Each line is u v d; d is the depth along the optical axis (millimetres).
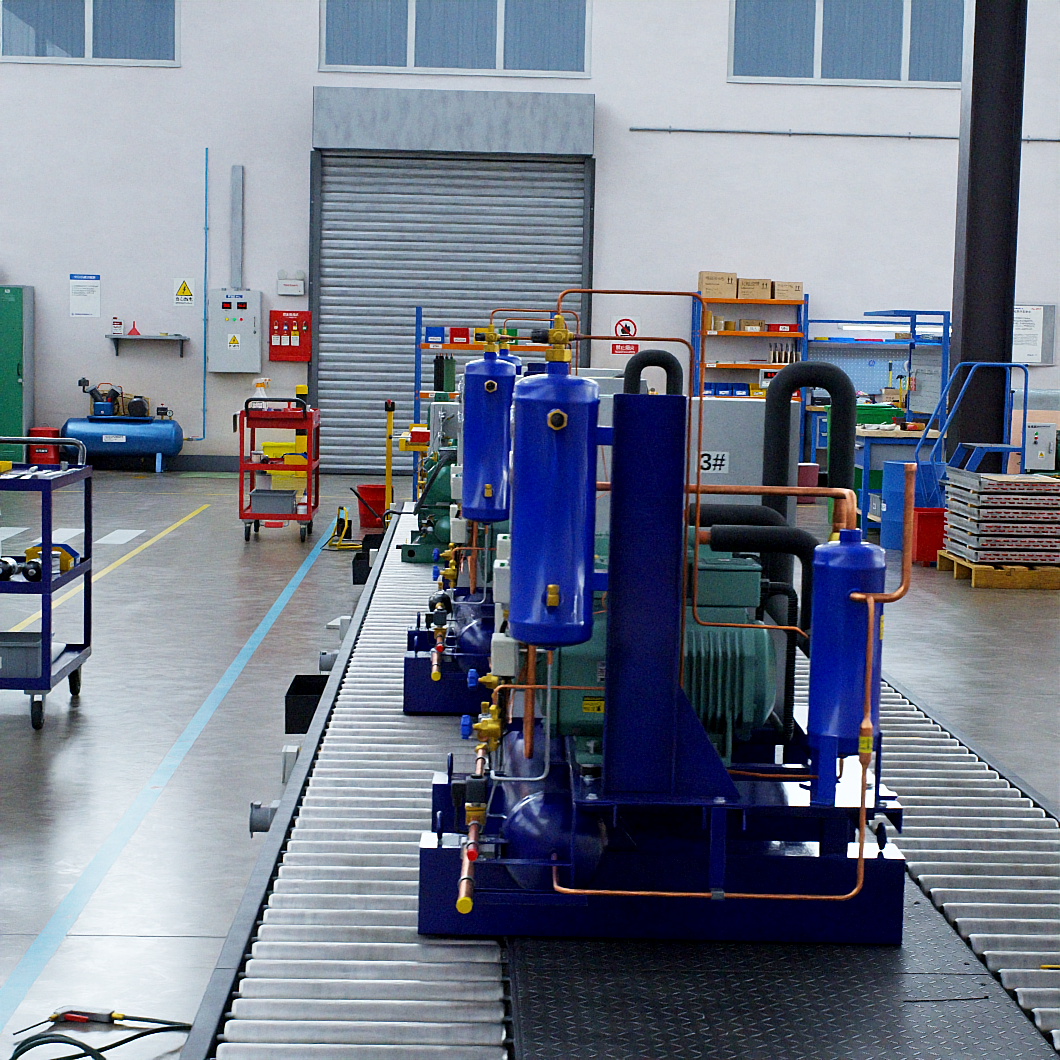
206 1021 3447
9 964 4609
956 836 4910
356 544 13982
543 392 3414
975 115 15513
